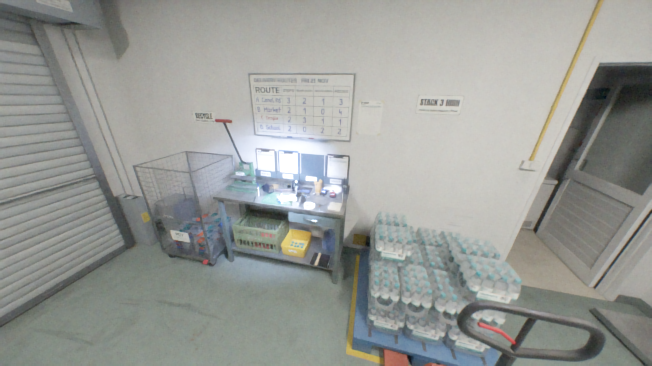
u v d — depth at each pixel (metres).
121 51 2.240
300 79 1.903
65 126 1.916
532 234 2.984
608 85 2.391
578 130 2.660
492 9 1.449
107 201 2.269
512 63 1.530
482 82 1.613
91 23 1.794
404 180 2.042
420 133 1.850
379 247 1.526
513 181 1.820
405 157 1.958
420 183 2.016
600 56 1.409
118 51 2.249
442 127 1.792
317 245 2.387
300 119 2.042
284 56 1.876
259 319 1.769
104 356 1.502
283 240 2.379
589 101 2.566
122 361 1.476
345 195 2.100
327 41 1.754
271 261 2.389
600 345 0.593
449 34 1.552
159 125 2.488
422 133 1.846
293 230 2.447
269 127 2.150
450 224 2.099
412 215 2.159
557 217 2.665
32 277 1.822
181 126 2.420
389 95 1.796
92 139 2.157
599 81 2.491
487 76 1.592
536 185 1.785
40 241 1.845
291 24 1.769
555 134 1.627
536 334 1.707
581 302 1.989
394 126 1.879
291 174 2.257
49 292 1.917
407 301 1.395
